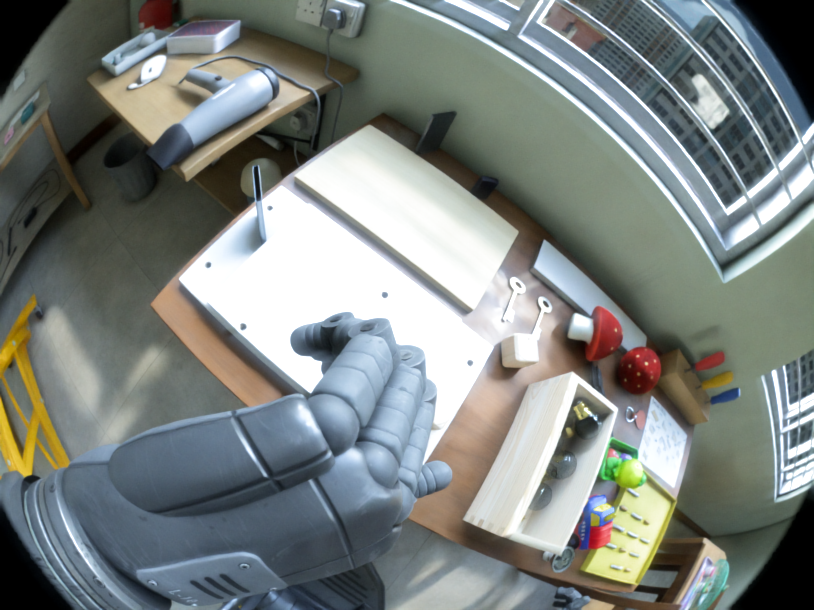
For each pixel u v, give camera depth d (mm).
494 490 386
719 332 499
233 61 527
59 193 797
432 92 570
